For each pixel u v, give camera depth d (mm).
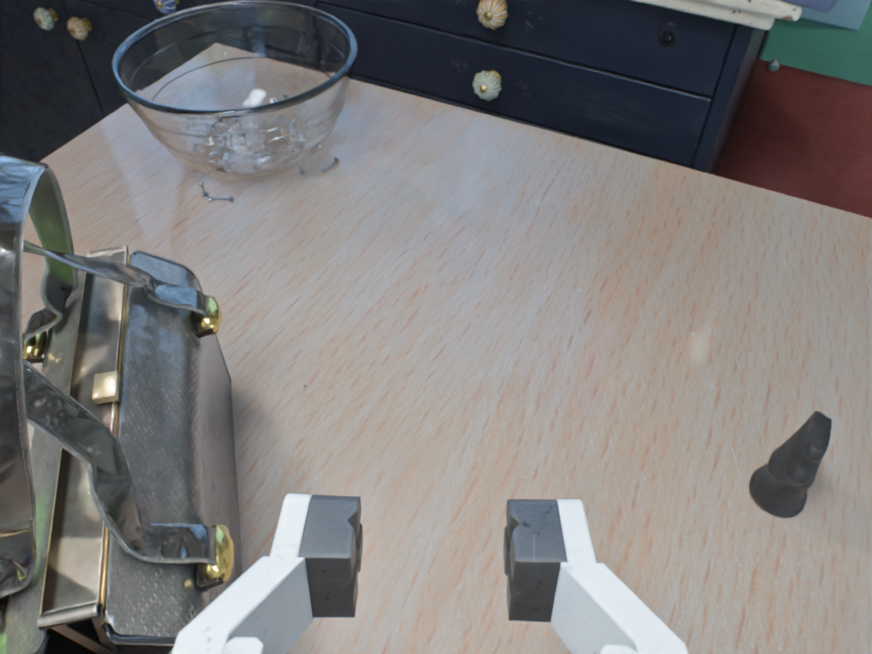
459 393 557
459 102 1113
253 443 523
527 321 610
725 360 583
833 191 1334
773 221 709
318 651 423
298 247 673
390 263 659
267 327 602
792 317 617
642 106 968
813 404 553
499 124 825
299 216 705
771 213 718
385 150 786
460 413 543
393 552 466
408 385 561
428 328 603
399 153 782
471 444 524
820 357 586
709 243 684
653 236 690
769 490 480
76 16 1399
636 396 556
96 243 674
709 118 935
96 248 669
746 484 503
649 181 752
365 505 489
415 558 464
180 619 307
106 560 299
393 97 864
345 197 726
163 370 393
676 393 559
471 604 443
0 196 247
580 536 130
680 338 599
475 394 556
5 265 234
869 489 501
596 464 514
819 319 616
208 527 331
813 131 1280
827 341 598
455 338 596
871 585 453
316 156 776
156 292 420
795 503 477
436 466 511
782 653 424
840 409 550
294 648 424
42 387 289
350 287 636
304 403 548
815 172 1327
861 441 529
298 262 658
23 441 251
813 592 450
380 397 553
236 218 701
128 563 306
